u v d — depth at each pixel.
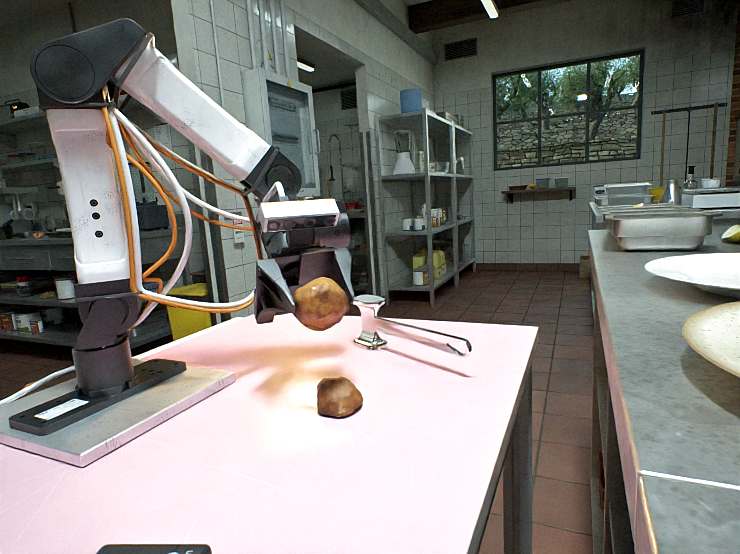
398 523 0.342
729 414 0.250
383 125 4.291
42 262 3.038
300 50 4.823
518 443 0.806
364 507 0.362
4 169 3.701
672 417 0.251
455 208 4.872
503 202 5.668
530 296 4.365
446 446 0.441
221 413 0.543
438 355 0.690
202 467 0.433
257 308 0.569
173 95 0.546
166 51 3.135
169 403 0.545
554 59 5.157
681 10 4.617
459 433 0.463
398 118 4.049
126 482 0.416
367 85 3.955
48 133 3.790
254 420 0.520
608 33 4.905
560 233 5.465
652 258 0.756
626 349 0.356
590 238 1.085
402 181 4.776
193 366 0.711
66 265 2.940
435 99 5.774
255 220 0.653
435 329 0.822
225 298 2.389
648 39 4.773
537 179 5.239
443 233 6.050
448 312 3.978
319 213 0.534
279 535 0.338
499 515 1.469
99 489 0.408
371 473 0.406
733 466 0.205
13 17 3.596
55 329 3.449
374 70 4.085
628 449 0.238
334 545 0.324
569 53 5.087
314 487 0.391
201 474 0.421
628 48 4.857
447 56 5.614
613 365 0.341
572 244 5.433
